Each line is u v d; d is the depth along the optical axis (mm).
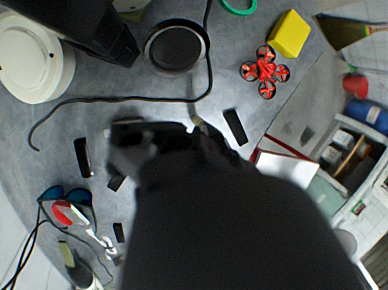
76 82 57
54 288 168
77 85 61
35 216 105
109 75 84
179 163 52
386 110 760
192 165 58
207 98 183
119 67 84
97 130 130
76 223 184
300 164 513
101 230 251
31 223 99
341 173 1365
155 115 168
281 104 234
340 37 372
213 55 130
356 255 1358
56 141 86
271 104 228
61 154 106
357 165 1449
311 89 914
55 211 115
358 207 1200
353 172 1510
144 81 121
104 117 125
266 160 430
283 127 1147
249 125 248
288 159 466
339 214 1179
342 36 347
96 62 57
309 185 1489
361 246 1328
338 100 1076
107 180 193
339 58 627
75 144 112
